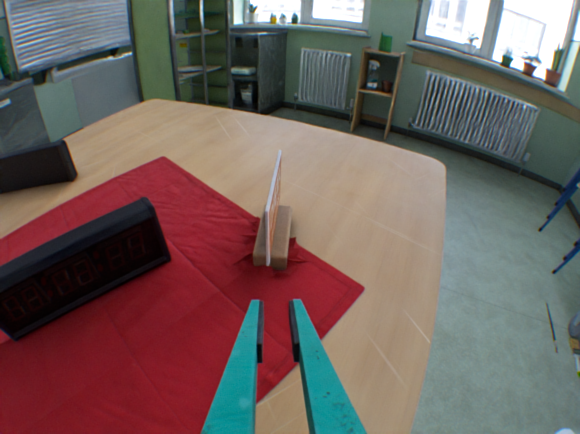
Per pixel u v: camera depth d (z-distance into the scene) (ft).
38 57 5.395
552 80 5.202
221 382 0.235
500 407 2.357
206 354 0.643
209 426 0.182
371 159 1.508
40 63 5.522
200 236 0.975
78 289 0.667
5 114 4.199
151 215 0.729
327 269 0.888
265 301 0.784
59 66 6.278
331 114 9.237
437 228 1.074
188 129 1.749
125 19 7.550
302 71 8.766
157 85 4.855
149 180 1.248
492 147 7.101
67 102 7.082
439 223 1.100
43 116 6.450
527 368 2.690
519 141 6.581
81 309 0.689
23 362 0.512
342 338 0.703
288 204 1.149
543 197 6.249
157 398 0.535
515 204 5.811
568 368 2.543
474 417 2.325
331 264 0.908
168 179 1.258
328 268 0.891
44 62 5.628
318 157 1.486
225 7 4.843
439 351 3.050
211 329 0.701
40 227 0.945
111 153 1.482
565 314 3.278
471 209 5.498
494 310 3.487
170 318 0.713
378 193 1.247
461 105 6.787
